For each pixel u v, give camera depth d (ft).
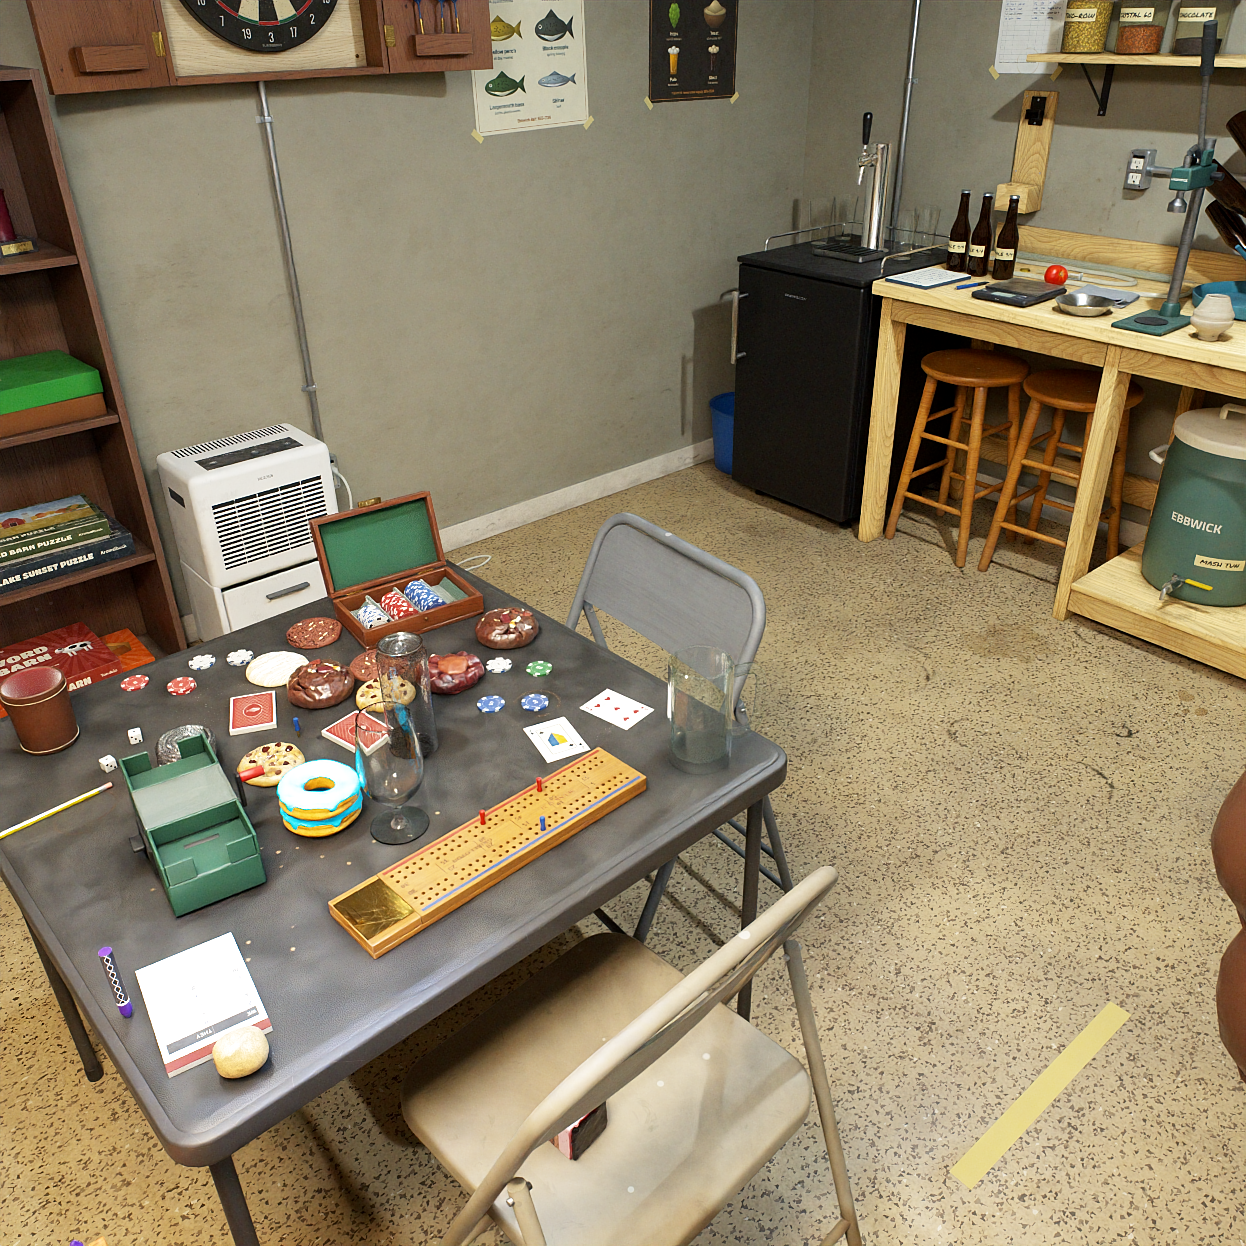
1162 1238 5.224
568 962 4.851
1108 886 7.288
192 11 8.171
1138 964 6.699
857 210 12.983
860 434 11.524
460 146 10.251
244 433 9.567
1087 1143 5.661
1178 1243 5.202
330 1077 3.454
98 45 7.580
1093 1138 5.686
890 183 12.517
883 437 11.378
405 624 5.657
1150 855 7.543
